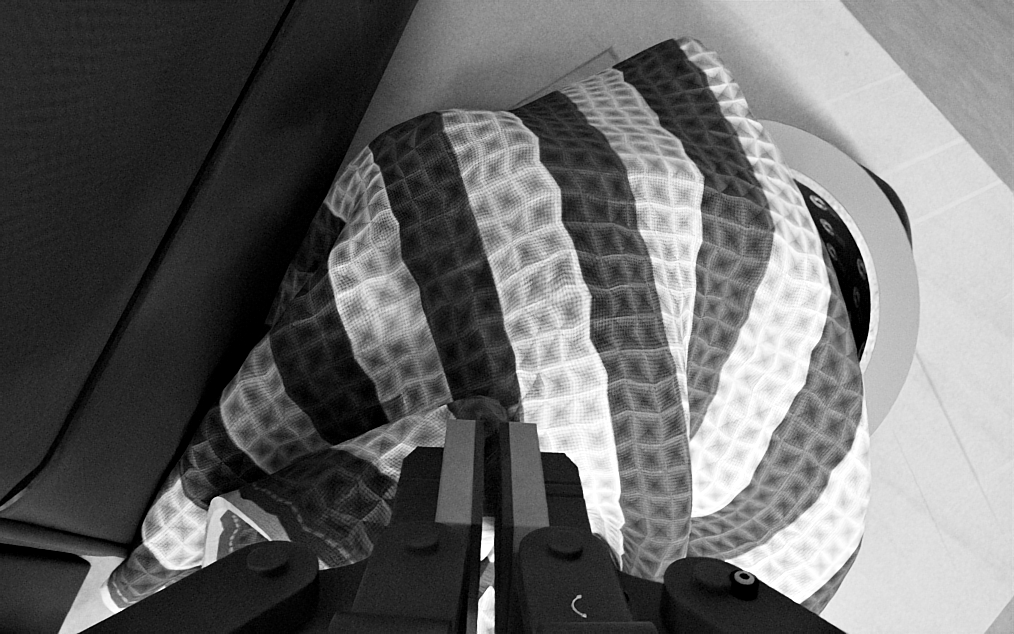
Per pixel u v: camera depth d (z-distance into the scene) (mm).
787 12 346
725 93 219
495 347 184
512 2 326
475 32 319
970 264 325
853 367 209
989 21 1494
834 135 332
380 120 302
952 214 330
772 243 197
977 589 288
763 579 233
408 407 196
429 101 307
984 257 327
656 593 108
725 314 206
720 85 220
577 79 320
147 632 88
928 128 340
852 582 281
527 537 110
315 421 201
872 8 1459
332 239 222
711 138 209
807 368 206
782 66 337
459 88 311
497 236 183
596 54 325
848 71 342
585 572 103
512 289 181
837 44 345
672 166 193
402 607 94
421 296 190
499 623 118
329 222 222
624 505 189
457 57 315
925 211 328
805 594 228
